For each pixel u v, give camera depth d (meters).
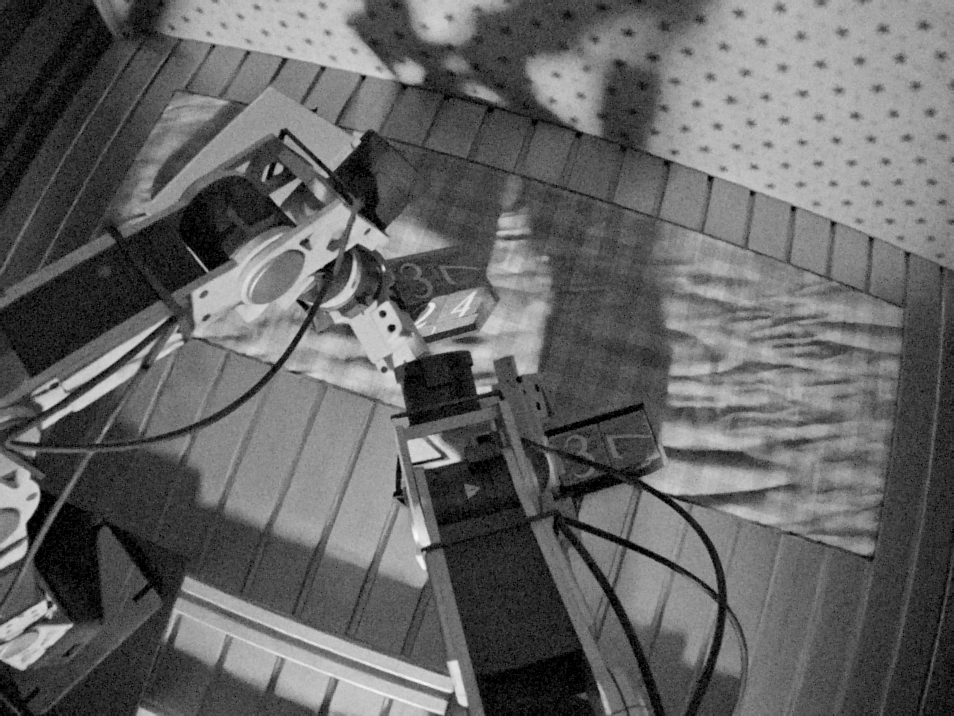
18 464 0.323
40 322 0.333
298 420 0.760
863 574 0.713
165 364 0.777
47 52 1.927
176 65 0.916
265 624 0.654
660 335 0.797
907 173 0.713
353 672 0.642
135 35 0.937
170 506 0.727
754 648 0.700
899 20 0.534
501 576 0.355
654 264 0.825
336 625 0.693
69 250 0.822
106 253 0.365
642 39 0.693
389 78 0.900
